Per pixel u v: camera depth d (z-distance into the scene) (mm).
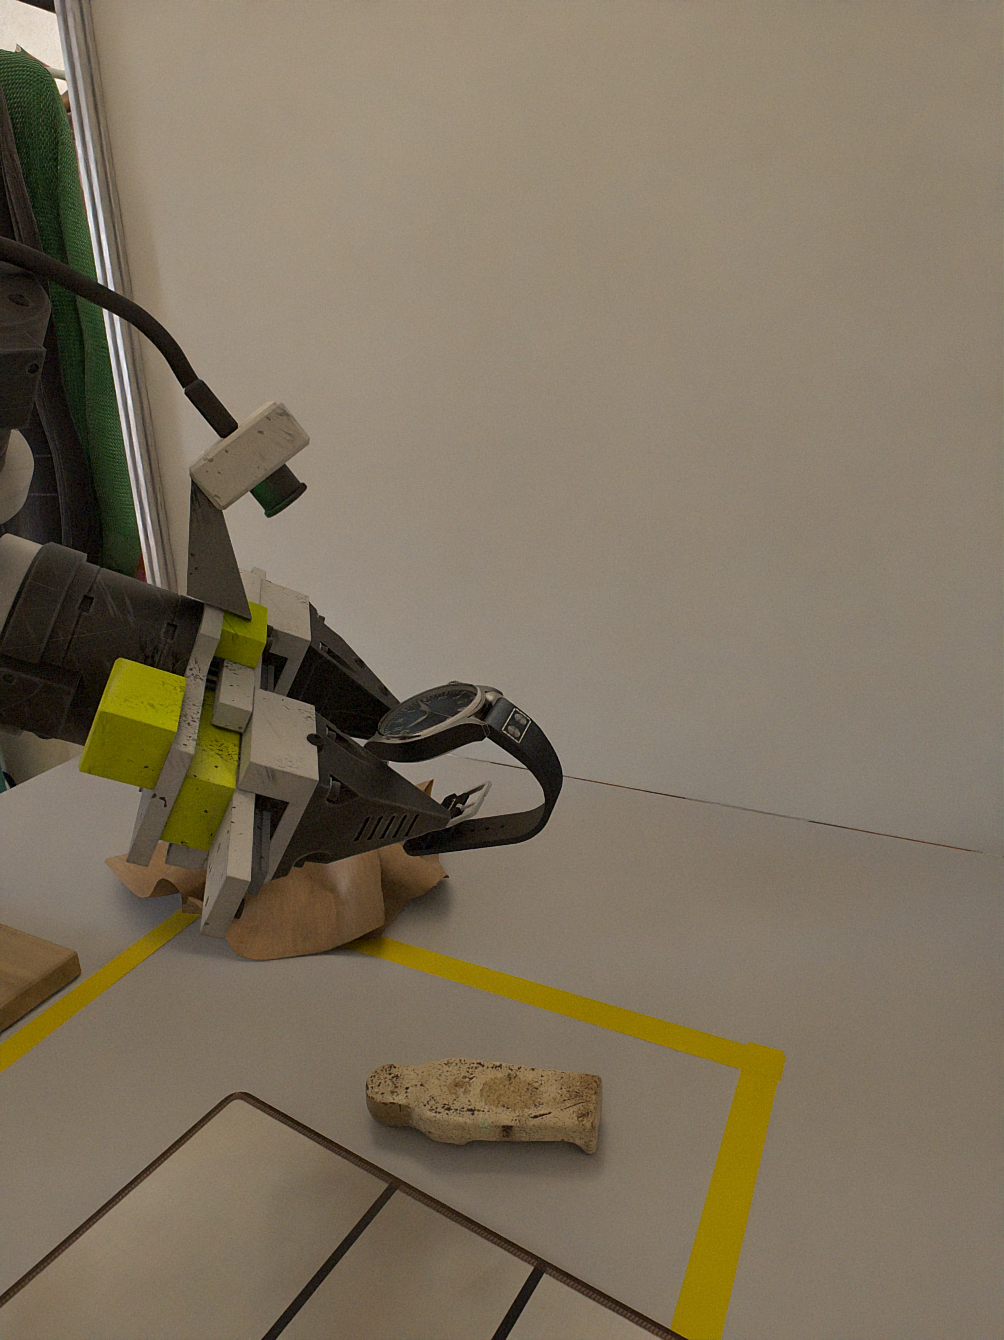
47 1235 360
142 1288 337
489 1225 361
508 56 579
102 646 259
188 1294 334
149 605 272
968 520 553
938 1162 383
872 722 620
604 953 524
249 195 694
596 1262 345
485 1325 321
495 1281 337
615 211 582
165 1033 469
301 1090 431
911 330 532
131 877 572
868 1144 393
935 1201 365
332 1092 429
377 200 650
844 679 619
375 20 608
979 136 487
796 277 550
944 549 564
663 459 623
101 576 271
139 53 694
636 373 611
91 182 735
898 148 505
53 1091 433
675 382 602
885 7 486
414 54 604
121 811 704
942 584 571
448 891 589
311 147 658
